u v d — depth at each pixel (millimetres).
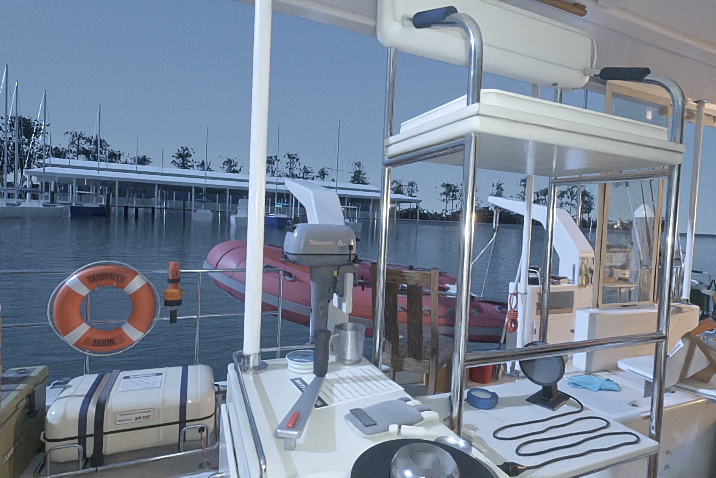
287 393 798
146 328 2302
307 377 880
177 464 1972
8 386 1836
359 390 824
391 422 659
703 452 2004
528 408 1081
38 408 1992
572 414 1057
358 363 985
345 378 884
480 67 687
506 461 831
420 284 2353
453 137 733
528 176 2126
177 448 2107
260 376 877
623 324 2384
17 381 1893
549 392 1130
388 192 1009
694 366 1405
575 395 1956
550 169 1060
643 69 1006
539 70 1133
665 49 1967
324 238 2212
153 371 2195
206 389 2027
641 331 2458
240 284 3054
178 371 2210
